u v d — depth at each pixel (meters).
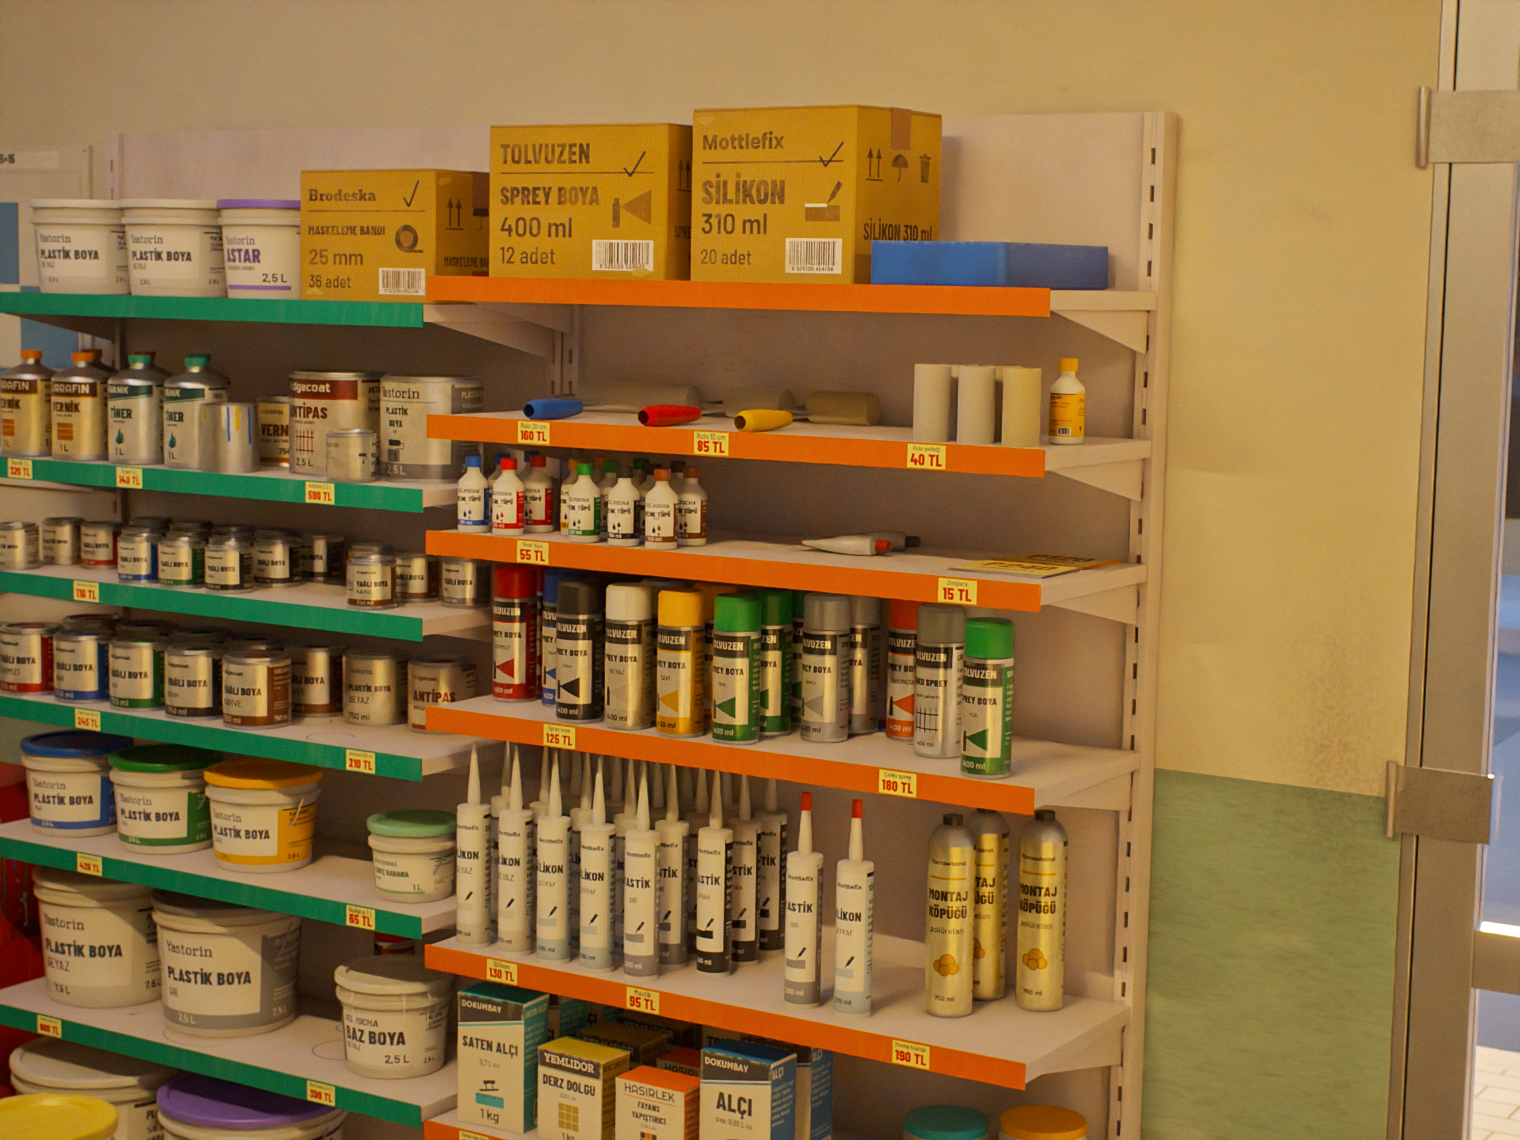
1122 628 3.514
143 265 4.076
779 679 3.557
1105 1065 3.513
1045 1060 3.313
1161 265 3.427
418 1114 3.820
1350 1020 3.424
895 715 3.547
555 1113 3.727
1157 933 3.564
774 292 3.358
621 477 3.562
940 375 3.310
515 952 3.732
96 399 4.148
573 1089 3.703
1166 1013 3.568
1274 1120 3.495
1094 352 3.500
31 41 4.598
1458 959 3.338
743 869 3.685
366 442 3.821
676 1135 3.606
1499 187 3.220
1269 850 3.464
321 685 4.092
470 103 4.079
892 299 3.265
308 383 3.924
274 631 4.362
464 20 4.071
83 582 4.102
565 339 3.960
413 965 4.052
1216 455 3.455
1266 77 3.370
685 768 3.832
